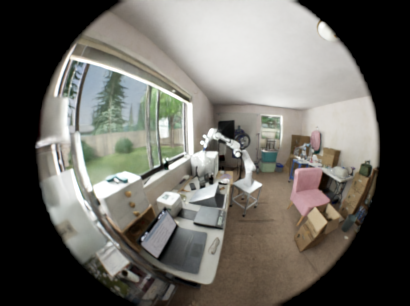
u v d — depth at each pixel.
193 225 0.628
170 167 1.194
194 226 0.619
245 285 0.304
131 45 0.354
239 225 1.250
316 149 1.958
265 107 3.185
